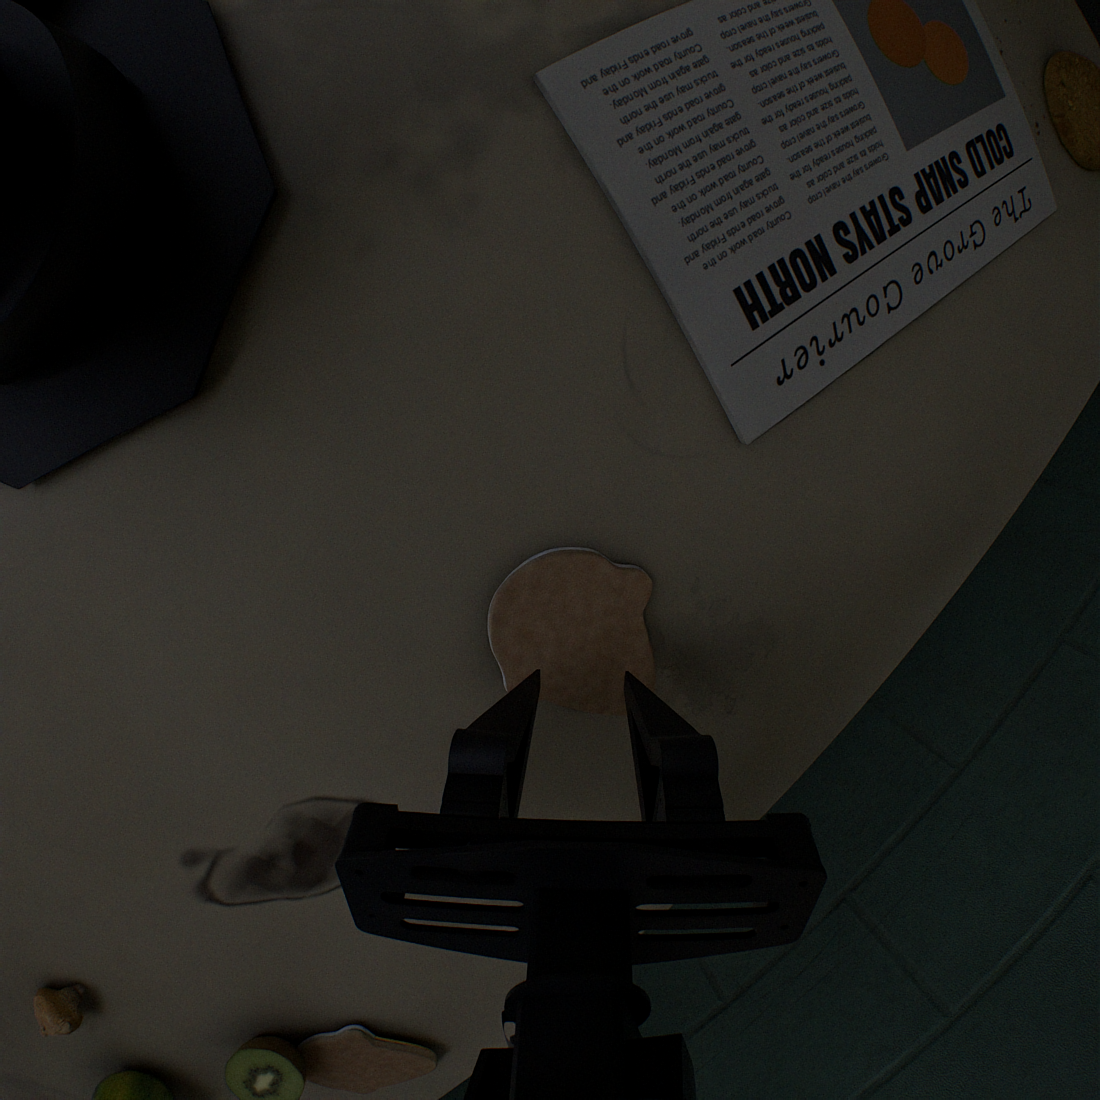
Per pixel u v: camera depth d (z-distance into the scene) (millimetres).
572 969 158
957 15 255
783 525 331
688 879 200
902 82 262
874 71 257
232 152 202
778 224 271
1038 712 635
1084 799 538
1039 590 717
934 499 357
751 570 334
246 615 270
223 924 318
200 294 216
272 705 286
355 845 187
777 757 386
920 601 380
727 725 365
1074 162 312
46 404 210
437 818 198
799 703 376
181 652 266
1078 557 693
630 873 177
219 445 245
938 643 797
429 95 222
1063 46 282
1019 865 554
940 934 574
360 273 239
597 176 247
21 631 241
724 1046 664
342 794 311
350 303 242
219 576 261
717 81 242
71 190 137
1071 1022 413
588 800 355
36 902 282
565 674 308
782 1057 606
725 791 383
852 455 329
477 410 270
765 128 255
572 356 273
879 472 338
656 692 343
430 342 255
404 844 197
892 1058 520
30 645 244
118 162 158
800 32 242
